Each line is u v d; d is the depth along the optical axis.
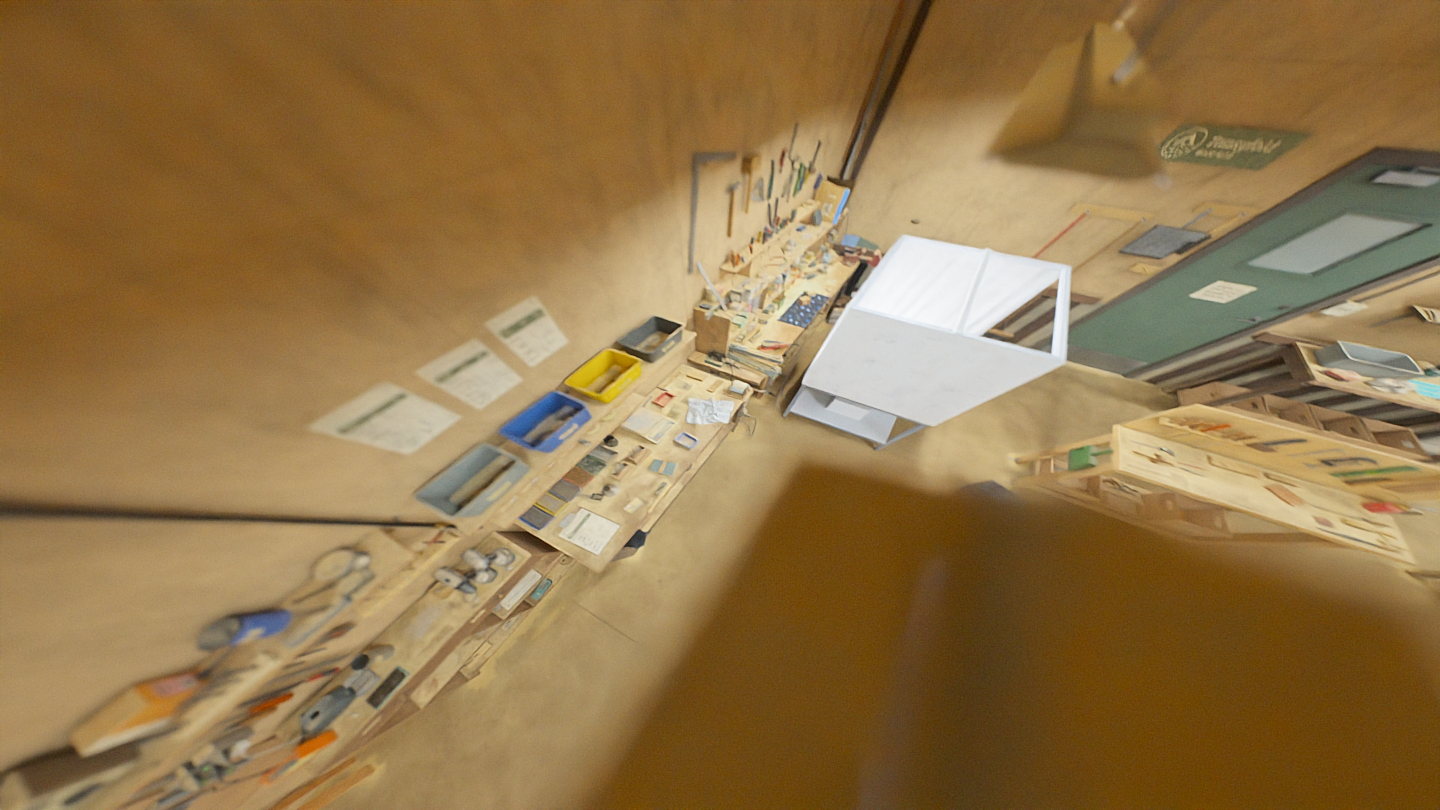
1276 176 1.913
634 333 1.560
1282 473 1.837
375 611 1.182
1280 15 1.527
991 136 2.278
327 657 1.193
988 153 0.597
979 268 1.754
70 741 0.711
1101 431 2.950
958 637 0.120
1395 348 2.315
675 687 0.144
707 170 1.365
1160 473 1.842
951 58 2.058
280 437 0.705
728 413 2.113
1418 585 2.189
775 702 0.128
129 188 0.425
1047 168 0.552
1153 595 0.099
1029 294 1.983
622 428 2.016
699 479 2.690
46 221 0.396
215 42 0.416
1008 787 0.081
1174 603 0.098
